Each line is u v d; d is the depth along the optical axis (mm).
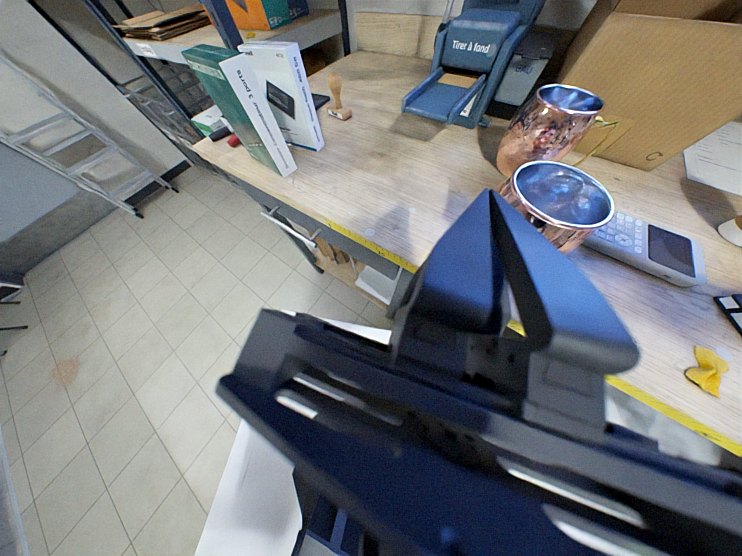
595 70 223
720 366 148
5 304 1229
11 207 1174
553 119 193
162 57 572
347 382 77
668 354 160
